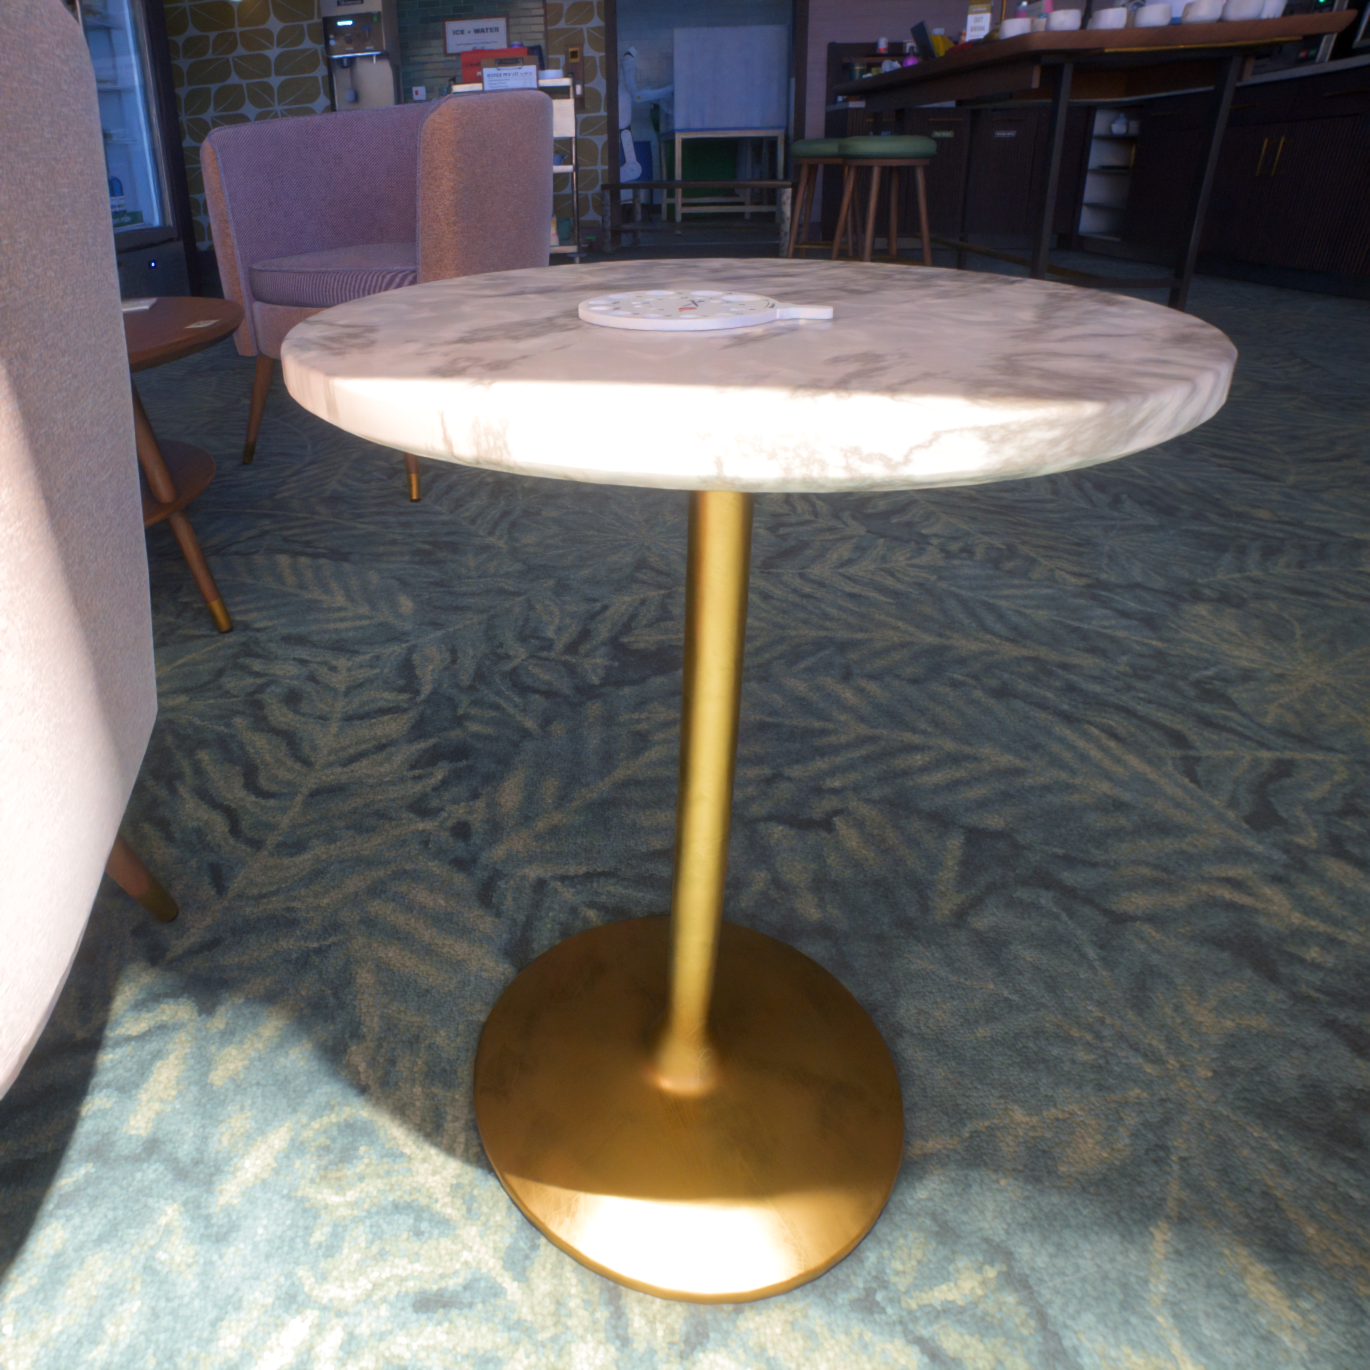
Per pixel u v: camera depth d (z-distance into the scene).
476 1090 0.612
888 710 1.032
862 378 0.272
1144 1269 0.490
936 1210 0.524
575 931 0.762
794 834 0.854
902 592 1.301
